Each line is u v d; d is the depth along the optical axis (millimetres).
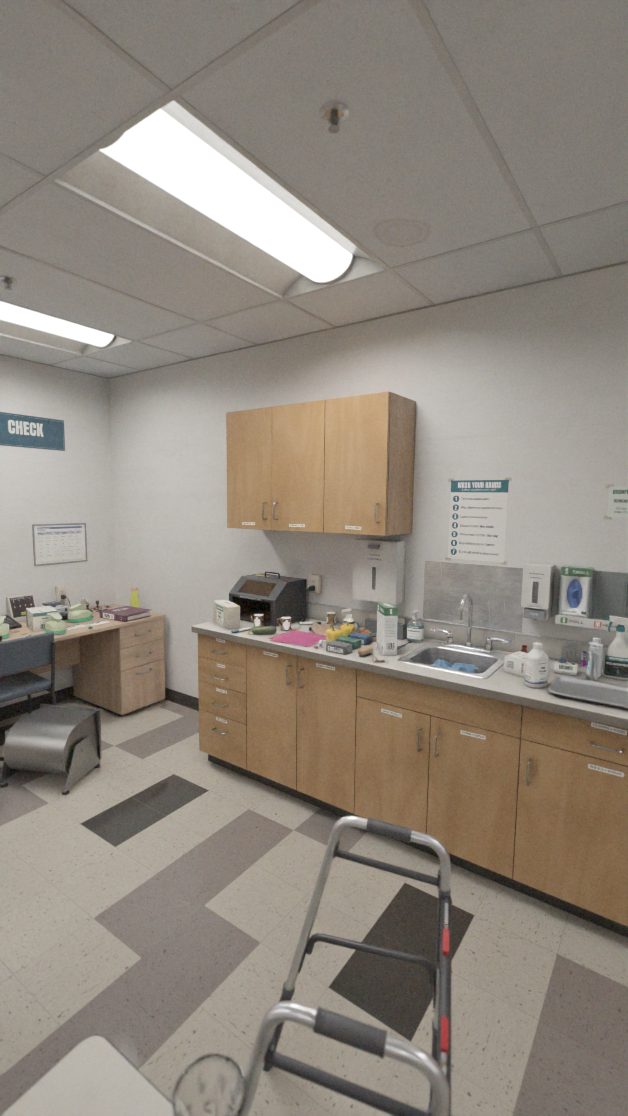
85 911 2088
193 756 3362
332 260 2308
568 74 1252
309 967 1844
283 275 2515
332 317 2911
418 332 2789
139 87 1302
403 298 2633
